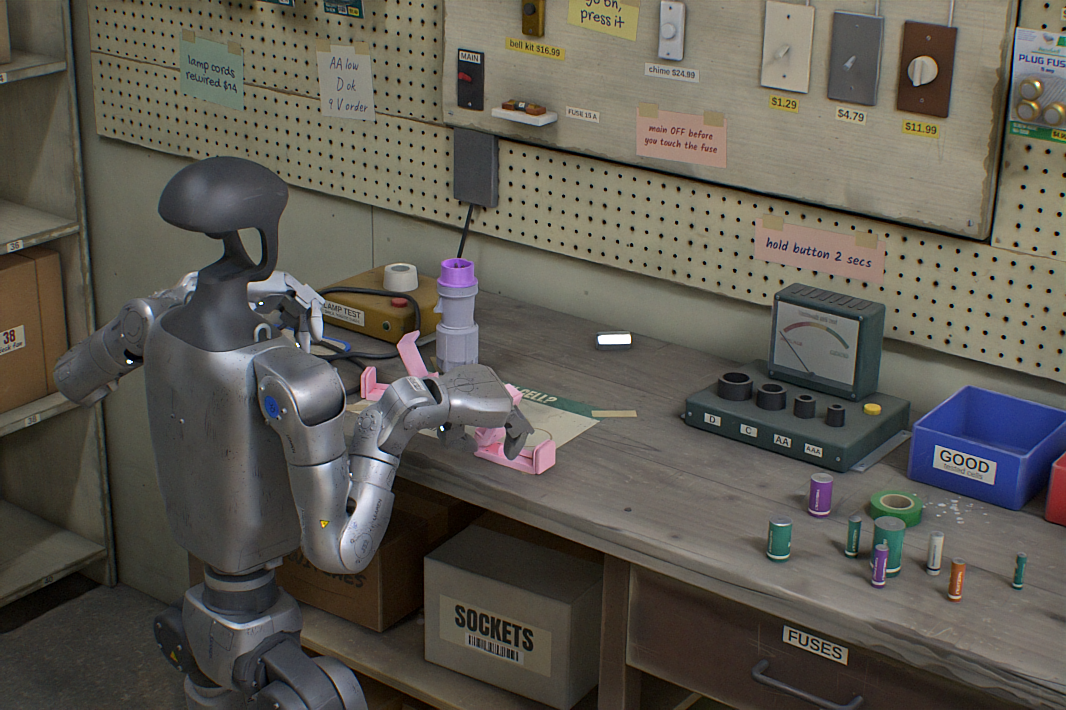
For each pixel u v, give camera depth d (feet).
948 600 6.085
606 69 8.012
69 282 11.093
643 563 6.516
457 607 7.736
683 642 6.563
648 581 6.581
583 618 7.508
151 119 10.201
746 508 6.732
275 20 9.324
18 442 12.023
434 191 8.982
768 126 7.571
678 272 8.177
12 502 12.305
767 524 6.609
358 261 9.557
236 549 6.480
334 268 9.692
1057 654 5.762
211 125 9.891
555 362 8.105
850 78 7.235
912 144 7.172
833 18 7.204
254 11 9.402
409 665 7.921
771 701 6.383
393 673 7.856
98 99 10.451
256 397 6.212
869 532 6.562
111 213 10.786
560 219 8.521
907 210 7.277
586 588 7.507
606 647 6.902
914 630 5.894
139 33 10.040
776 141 7.569
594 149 8.192
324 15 9.090
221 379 6.187
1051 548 6.466
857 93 7.236
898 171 7.249
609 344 8.231
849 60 7.169
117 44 10.190
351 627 8.224
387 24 8.838
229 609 6.755
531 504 6.785
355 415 7.491
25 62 10.347
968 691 5.838
